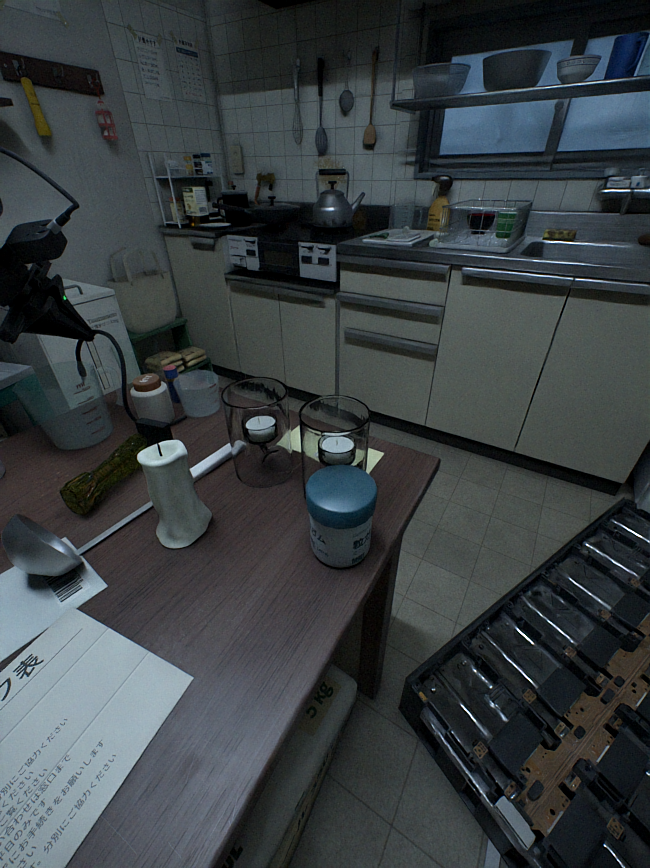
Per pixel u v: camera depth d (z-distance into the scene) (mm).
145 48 1668
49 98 1445
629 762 700
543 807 660
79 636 342
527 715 776
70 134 1528
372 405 1813
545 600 969
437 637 1030
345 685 755
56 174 1524
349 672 960
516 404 1457
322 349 1803
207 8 1833
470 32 1450
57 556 359
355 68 1643
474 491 1490
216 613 360
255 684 311
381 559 408
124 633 346
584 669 836
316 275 1650
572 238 1467
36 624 353
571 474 1510
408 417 1741
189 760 272
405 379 1651
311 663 323
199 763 271
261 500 482
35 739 282
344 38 1613
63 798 256
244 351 2084
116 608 365
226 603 368
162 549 421
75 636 342
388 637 1030
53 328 529
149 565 404
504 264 1232
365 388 1785
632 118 1390
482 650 868
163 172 1882
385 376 1696
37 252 438
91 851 238
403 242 1431
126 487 503
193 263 1959
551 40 1367
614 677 825
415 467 533
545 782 686
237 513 464
